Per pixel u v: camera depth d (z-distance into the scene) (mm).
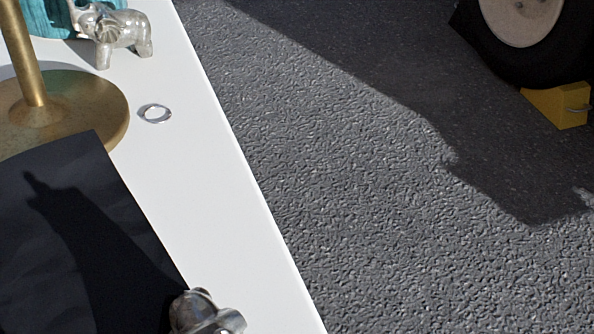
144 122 641
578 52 1642
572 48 1653
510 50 1903
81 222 538
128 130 630
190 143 619
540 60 1771
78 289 486
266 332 466
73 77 668
